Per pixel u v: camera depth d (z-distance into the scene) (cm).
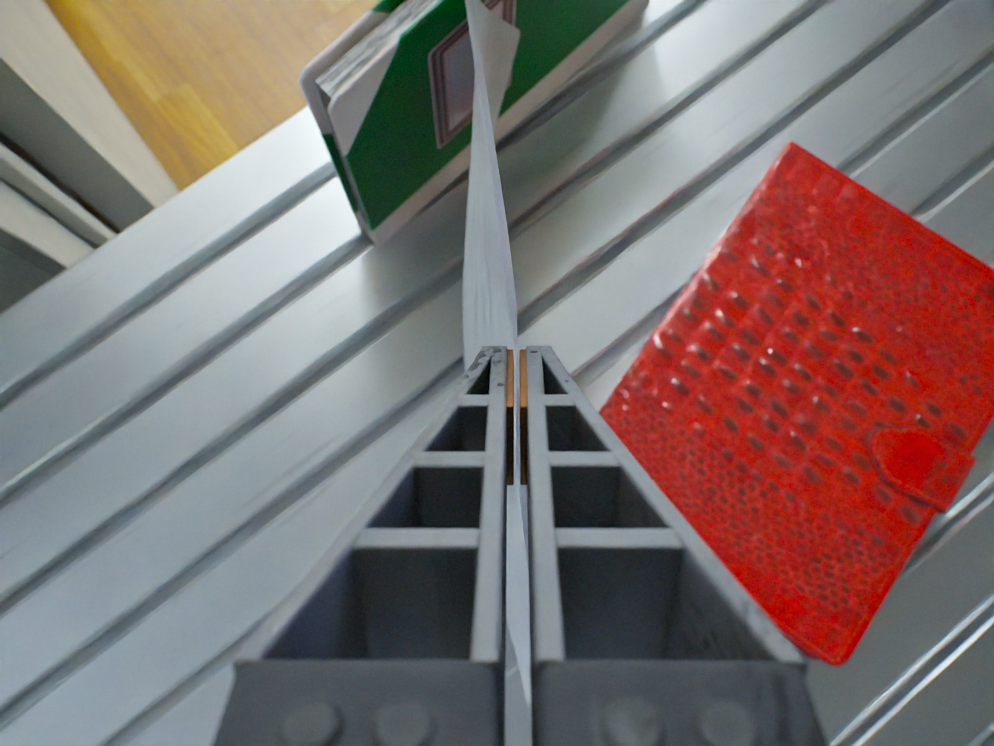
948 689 39.4
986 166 46.1
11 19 71.4
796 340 39.8
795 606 37.4
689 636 8.0
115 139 84.9
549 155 44.2
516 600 23.7
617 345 43.5
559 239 43.3
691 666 6.3
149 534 39.7
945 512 38.1
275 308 43.3
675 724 5.9
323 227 43.0
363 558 7.9
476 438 10.9
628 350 42.3
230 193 43.3
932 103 46.7
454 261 43.0
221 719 6.1
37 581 40.3
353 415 41.1
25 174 51.7
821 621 37.3
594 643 8.6
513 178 43.9
